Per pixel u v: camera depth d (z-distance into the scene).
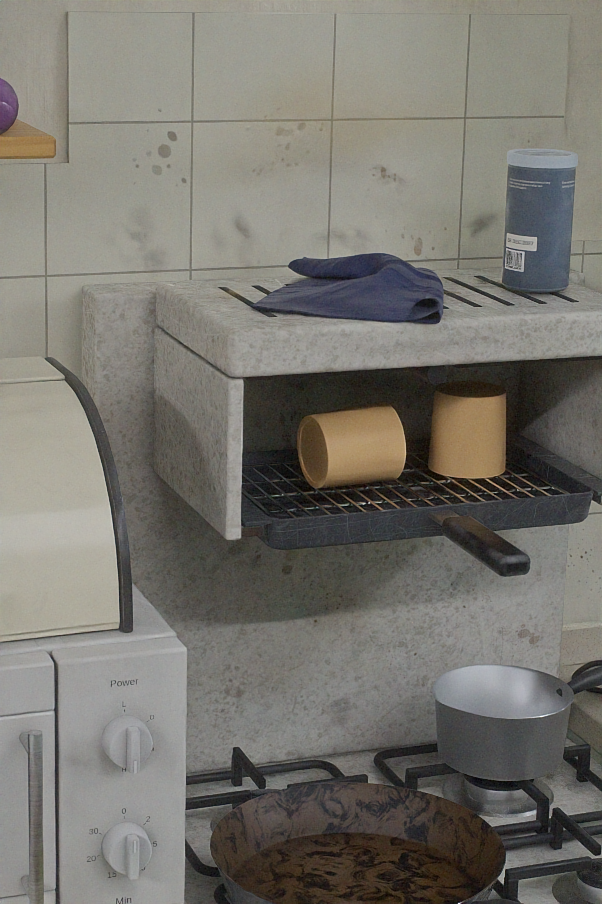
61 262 2.040
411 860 1.871
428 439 2.133
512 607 2.238
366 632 2.180
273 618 2.136
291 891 1.806
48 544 1.656
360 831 1.924
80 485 1.682
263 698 2.157
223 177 2.077
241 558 2.104
